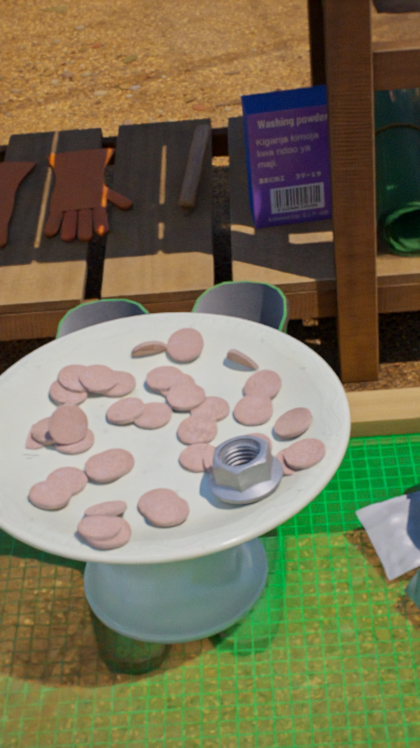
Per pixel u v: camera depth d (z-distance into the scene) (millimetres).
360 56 1900
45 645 1833
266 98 2184
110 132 2984
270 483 817
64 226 2296
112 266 2209
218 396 913
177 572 915
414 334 2315
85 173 2434
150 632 905
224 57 3238
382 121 2324
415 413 1046
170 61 3245
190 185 2315
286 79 3120
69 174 2436
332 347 2305
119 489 848
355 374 2215
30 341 2389
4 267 2232
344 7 1859
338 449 840
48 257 2245
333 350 2298
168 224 2298
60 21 3486
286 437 865
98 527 794
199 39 3331
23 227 2326
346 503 1089
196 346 941
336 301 2155
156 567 917
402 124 2290
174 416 900
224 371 932
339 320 2155
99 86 3166
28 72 3260
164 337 956
